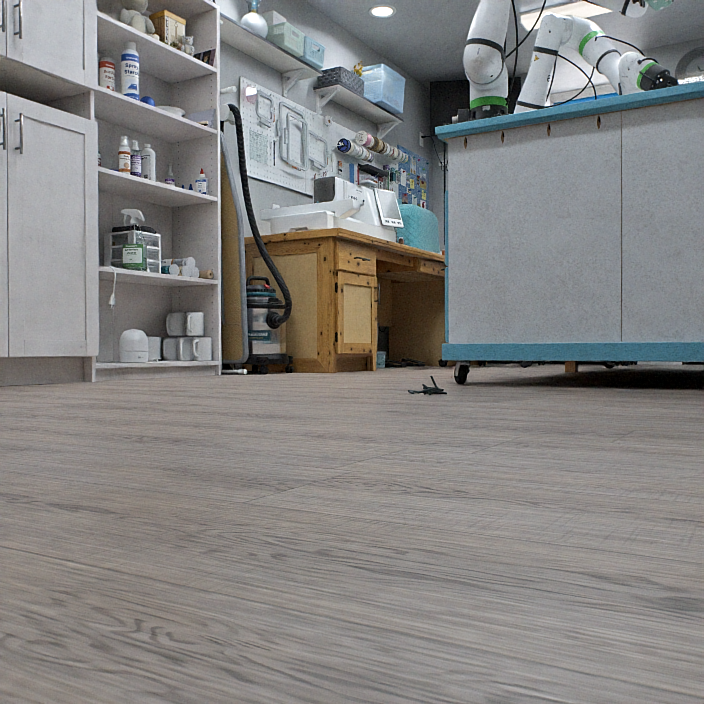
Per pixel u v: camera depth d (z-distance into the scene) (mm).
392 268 4868
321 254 3924
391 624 336
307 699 264
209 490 657
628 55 2818
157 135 3622
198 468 780
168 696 267
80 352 2818
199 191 3599
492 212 2487
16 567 426
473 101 2648
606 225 2299
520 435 1067
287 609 356
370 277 4206
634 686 273
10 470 771
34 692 270
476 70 2470
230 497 626
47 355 2693
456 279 2556
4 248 2545
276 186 4553
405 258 4698
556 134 2375
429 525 524
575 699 264
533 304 2419
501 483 687
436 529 513
